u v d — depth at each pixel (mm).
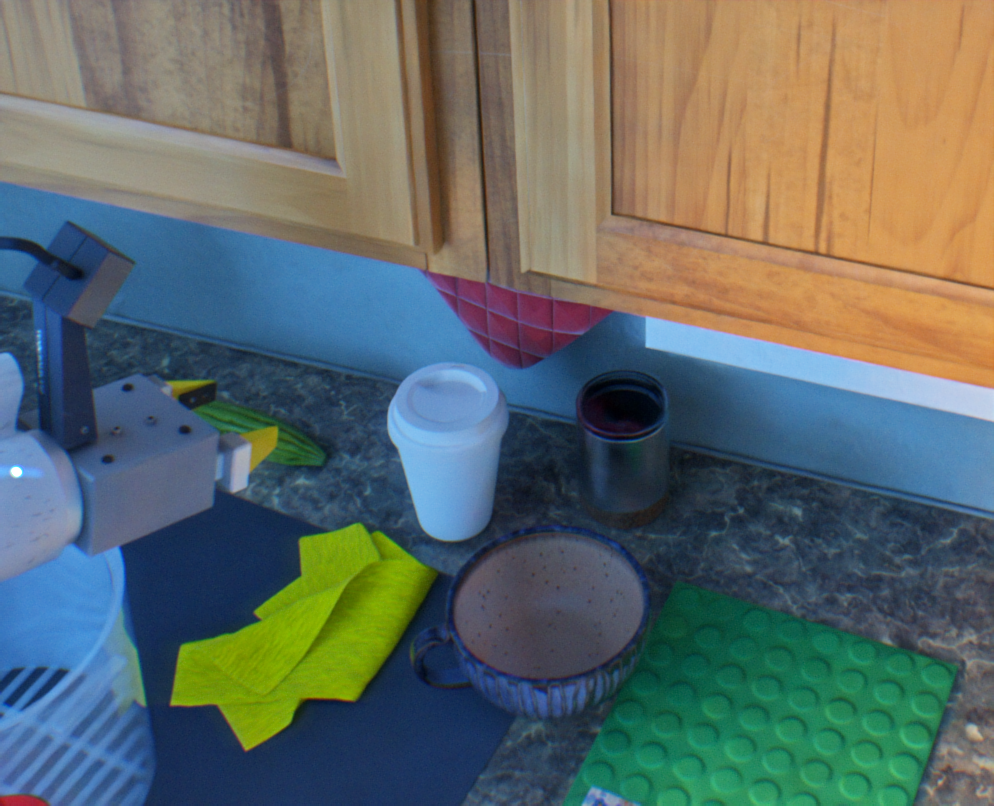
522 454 1598
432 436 1439
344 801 1315
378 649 1410
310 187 1132
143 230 1666
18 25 1144
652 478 1507
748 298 1079
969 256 1031
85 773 1330
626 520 1519
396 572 1455
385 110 1086
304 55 1093
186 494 1106
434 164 1115
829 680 1407
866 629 1451
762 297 1076
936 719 1380
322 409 1638
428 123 1095
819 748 1357
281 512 1538
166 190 1167
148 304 1712
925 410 1517
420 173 1108
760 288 1073
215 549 1503
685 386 1577
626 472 1492
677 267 1083
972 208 1015
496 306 1548
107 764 1336
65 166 1181
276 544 1509
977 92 978
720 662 1419
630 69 1033
